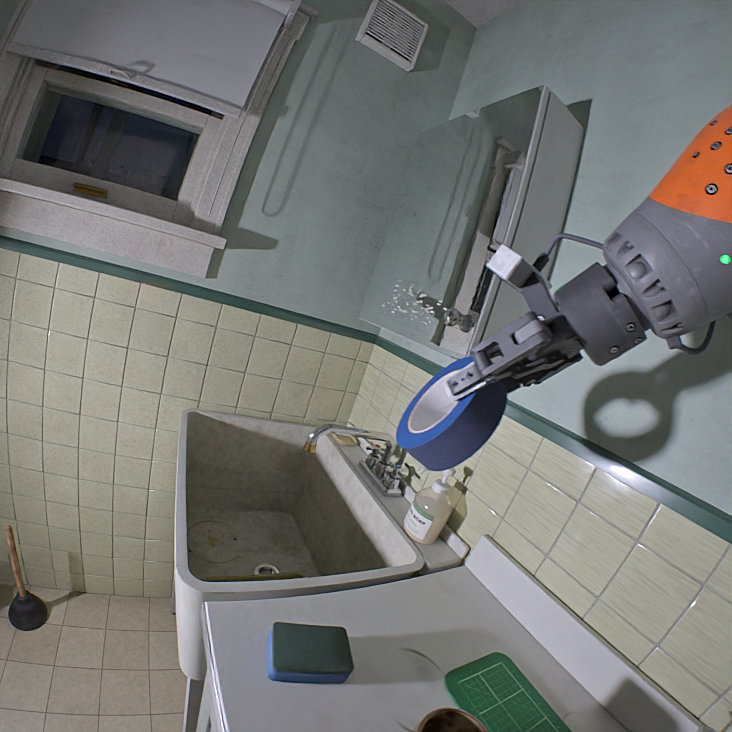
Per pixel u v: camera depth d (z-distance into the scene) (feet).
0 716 1.210
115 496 2.800
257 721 0.730
